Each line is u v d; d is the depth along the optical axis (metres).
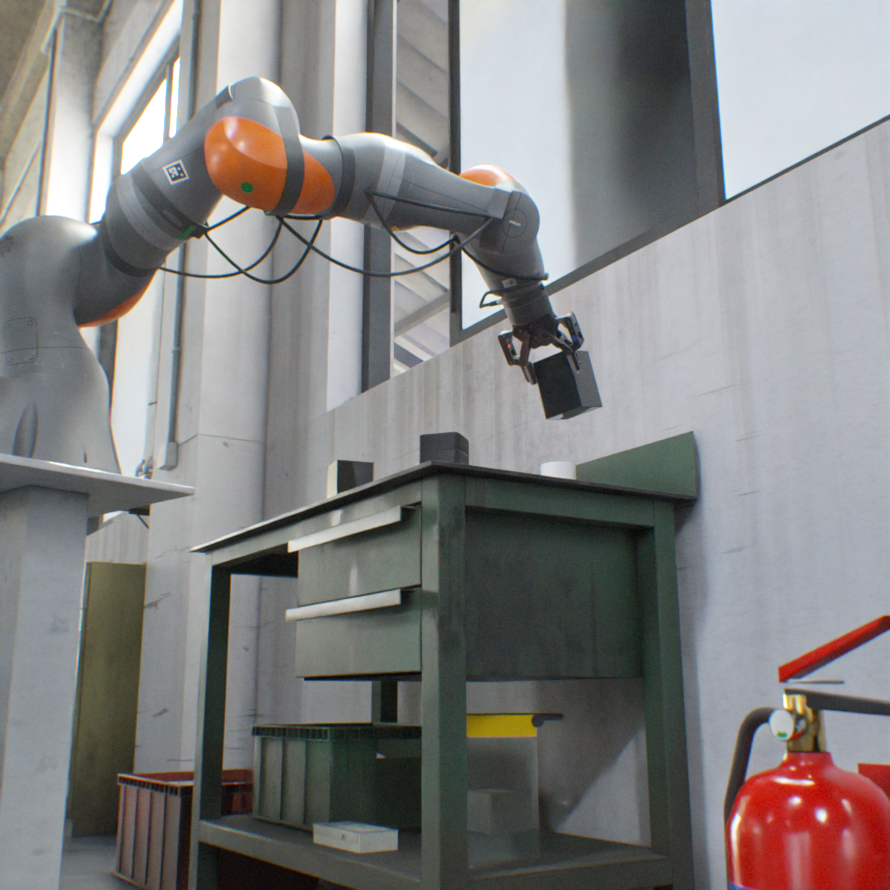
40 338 1.602
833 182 1.726
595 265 2.442
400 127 4.869
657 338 2.040
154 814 2.599
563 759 2.121
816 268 1.734
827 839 0.822
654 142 2.334
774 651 1.709
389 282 3.458
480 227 1.571
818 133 1.990
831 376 1.682
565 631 1.751
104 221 1.663
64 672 1.561
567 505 1.741
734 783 0.956
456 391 2.648
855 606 1.592
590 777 2.046
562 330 2.303
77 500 1.622
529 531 1.752
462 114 3.080
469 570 1.671
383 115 3.587
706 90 2.199
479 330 2.835
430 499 1.623
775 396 1.774
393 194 1.566
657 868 1.688
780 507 1.735
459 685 1.557
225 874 2.464
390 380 2.956
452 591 1.584
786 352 1.765
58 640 1.562
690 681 1.856
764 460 1.777
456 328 2.938
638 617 1.845
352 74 3.616
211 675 2.362
